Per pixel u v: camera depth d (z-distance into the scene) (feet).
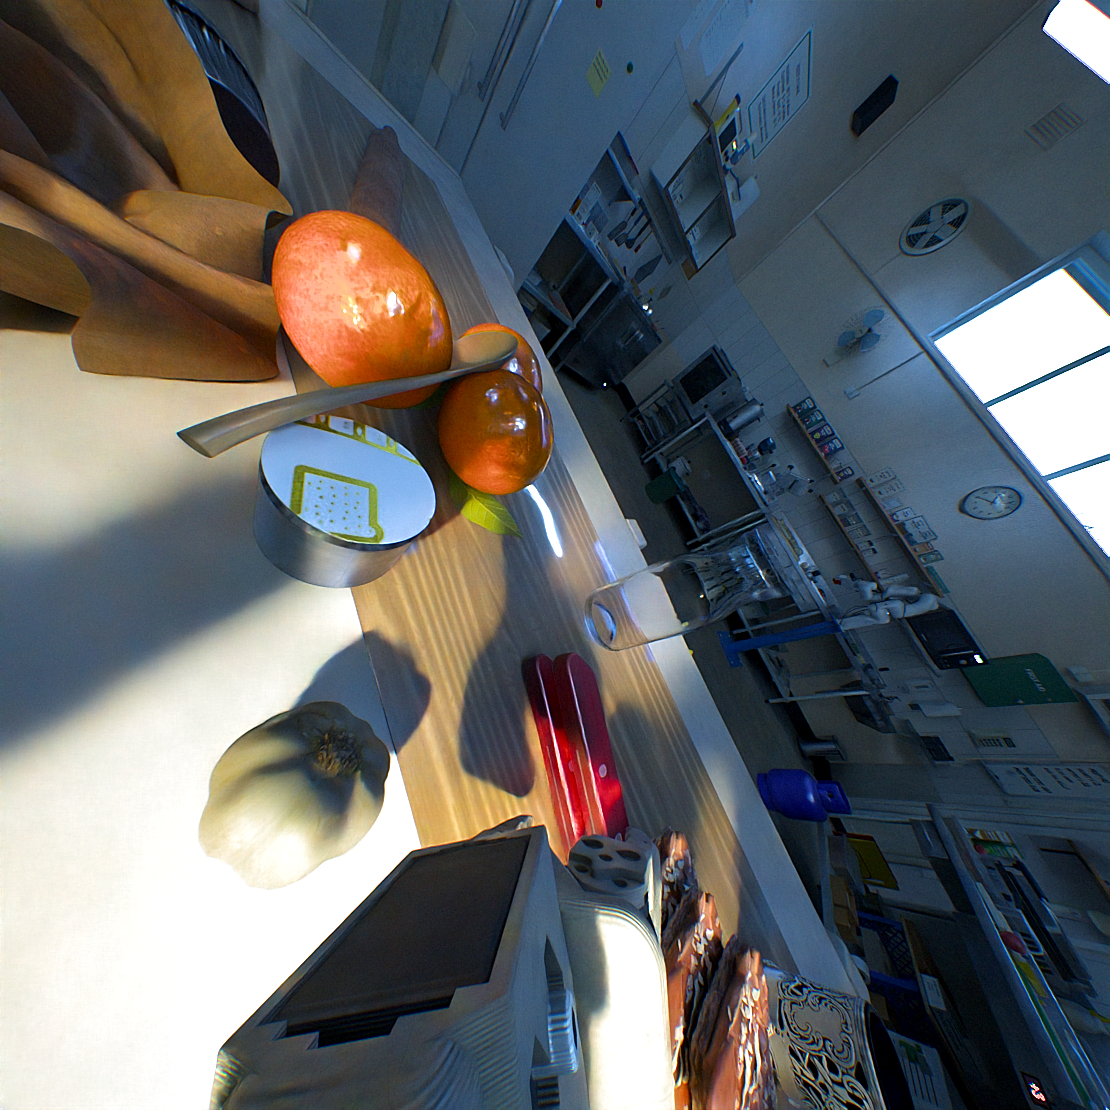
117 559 0.330
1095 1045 4.463
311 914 0.320
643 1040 0.174
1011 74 7.707
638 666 0.942
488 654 0.594
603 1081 0.170
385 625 0.487
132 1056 0.234
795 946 0.899
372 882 0.361
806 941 0.951
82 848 0.254
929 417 9.132
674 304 11.614
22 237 0.280
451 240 1.339
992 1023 5.046
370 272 0.401
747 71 6.614
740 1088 0.323
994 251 8.133
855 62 7.148
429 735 0.464
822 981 0.920
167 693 0.316
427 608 0.548
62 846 0.249
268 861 0.240
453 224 1.437
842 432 10.354
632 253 9.253
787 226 10.403
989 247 8.174
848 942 5.397
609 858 0.255
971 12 7.106
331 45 1.327
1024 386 8.350
